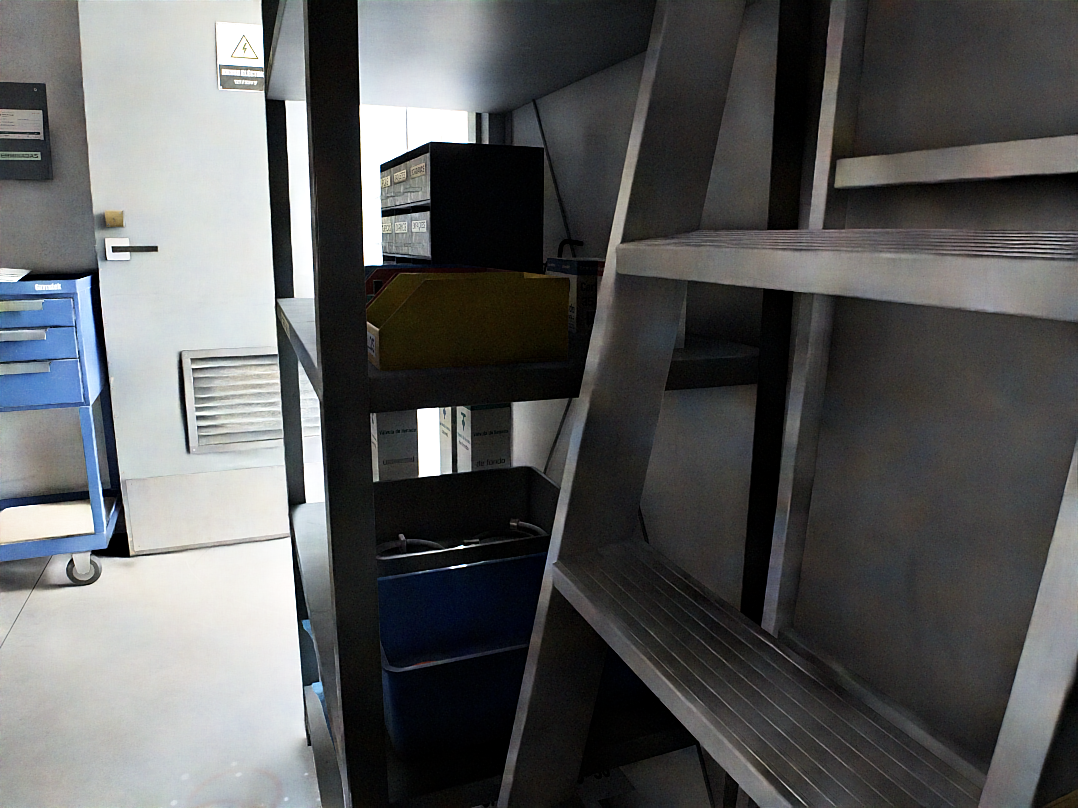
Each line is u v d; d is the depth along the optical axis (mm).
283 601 2121
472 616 931
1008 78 503
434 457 2753
